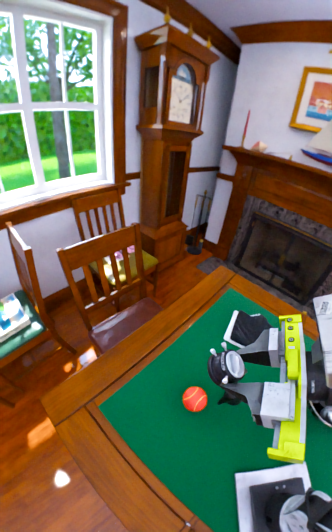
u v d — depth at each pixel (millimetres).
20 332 889
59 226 1285
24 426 868
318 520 148
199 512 269
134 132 1285
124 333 959
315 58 817
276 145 1381
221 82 1532
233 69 1518
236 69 1526
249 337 620
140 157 1459
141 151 1387
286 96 1112
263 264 2151
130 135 1279
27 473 684
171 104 1114
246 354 233
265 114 1302
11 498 571
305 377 151
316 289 1644
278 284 1940
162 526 248
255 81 1195
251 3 658
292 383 163
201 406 418
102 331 957
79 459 338
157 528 244
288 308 759
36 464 730
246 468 337
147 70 999
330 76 816
